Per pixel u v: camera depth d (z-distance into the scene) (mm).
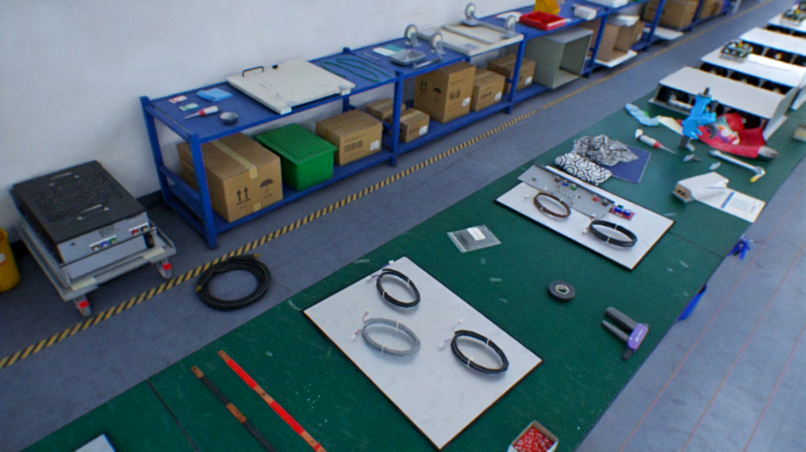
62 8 2530
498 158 4158
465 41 4222
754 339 2769
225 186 2925
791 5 9385
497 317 1672
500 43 4162
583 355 1571
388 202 3563
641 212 2196
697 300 2769
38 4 2455
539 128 4645
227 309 2691
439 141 4322
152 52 2925
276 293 2806
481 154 4192
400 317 1631
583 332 1645
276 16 3376
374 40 4083
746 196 2373
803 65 3847
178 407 1344
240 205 3067
